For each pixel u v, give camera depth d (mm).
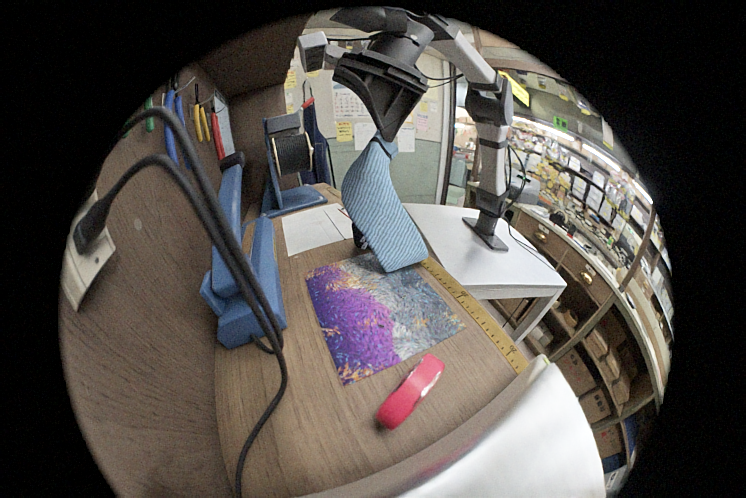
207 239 230
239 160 204
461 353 185
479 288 338
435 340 196
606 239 751
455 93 885
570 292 714
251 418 146
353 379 173
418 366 125
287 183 646
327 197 541
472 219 518
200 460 83
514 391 95
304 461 124
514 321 1080
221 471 99
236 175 198
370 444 135
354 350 192
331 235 352
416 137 1366
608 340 471
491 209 377
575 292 675
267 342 202
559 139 851
